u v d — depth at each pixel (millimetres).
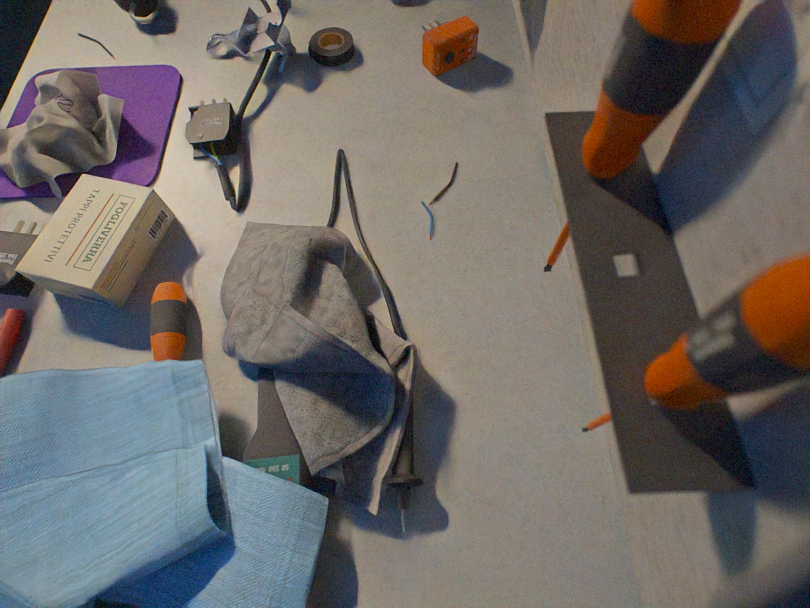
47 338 422
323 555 345
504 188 490
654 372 181
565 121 260
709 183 199
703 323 145
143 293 441
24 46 1509
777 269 120
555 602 331
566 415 387
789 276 114
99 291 402
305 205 483
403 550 346
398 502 345
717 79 191
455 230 468
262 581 307
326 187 493
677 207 223
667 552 245
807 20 147
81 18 620
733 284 186
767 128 166
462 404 392
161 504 330
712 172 196
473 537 349
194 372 374
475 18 611
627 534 292
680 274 218
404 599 332
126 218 424
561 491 362
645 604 272
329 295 395
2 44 1500
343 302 390
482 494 362
